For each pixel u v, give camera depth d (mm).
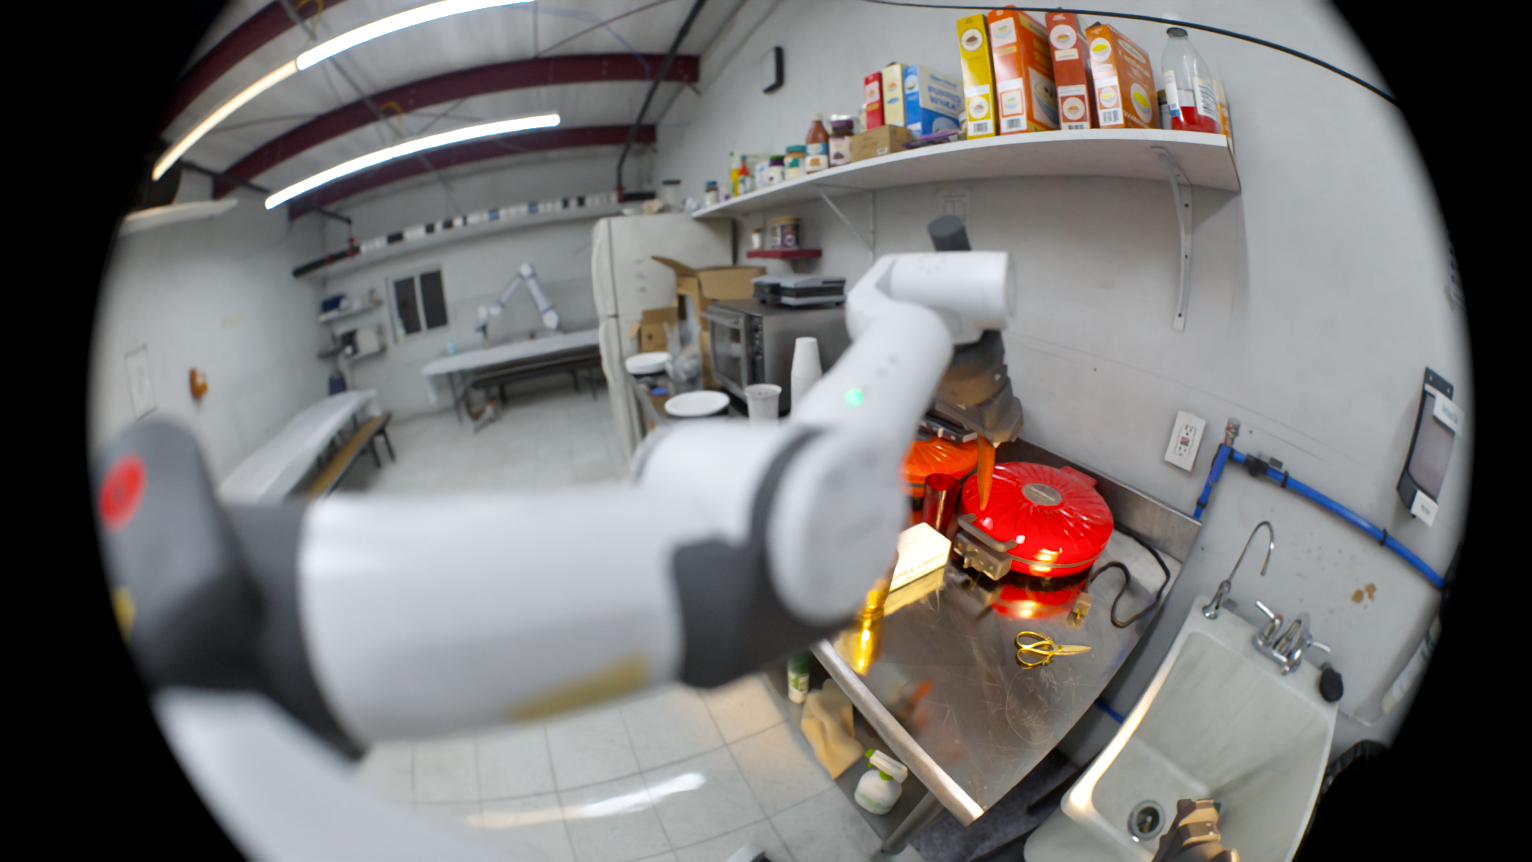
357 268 3227
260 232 1539
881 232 1392
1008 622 588
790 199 1676
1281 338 398
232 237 1121
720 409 1470
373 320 3508
